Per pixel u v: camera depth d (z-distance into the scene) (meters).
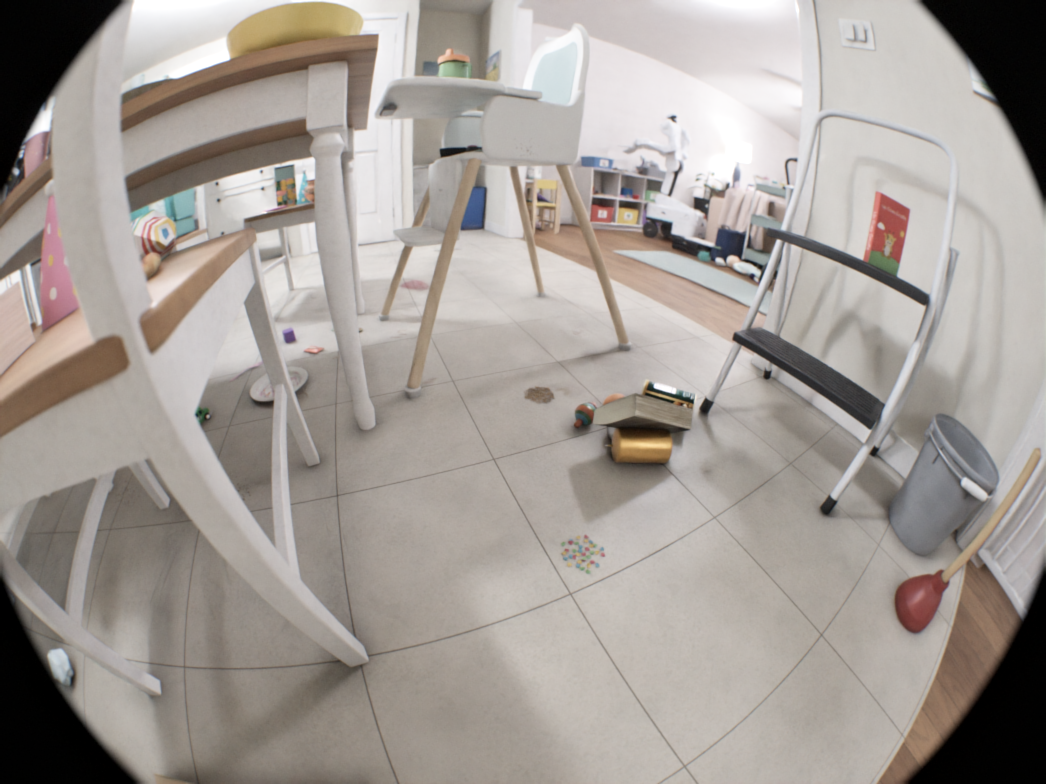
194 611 0.317
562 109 0.726
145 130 0.243
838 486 0.514
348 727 0.255
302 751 0.207
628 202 4.029
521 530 0.547
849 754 0.131
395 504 0.575
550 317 1.317
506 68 2.170
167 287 0.142
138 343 0.102
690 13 1.720
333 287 0.556
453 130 0.925
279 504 0.321
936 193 0.348
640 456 0.650
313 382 0.886
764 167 4.680
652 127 3.658
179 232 0.940
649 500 0.603
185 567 0.374
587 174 3.460
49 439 0.073
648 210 3.386
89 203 0.053
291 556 0.280
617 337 1.193
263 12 0.225
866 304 0.659
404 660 0.351
